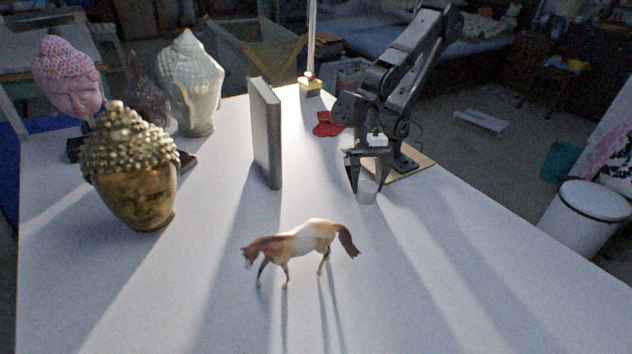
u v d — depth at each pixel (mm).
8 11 1923
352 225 758
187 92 889
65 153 912
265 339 542
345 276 647
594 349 564
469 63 3327
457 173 2335
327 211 790
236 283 621
